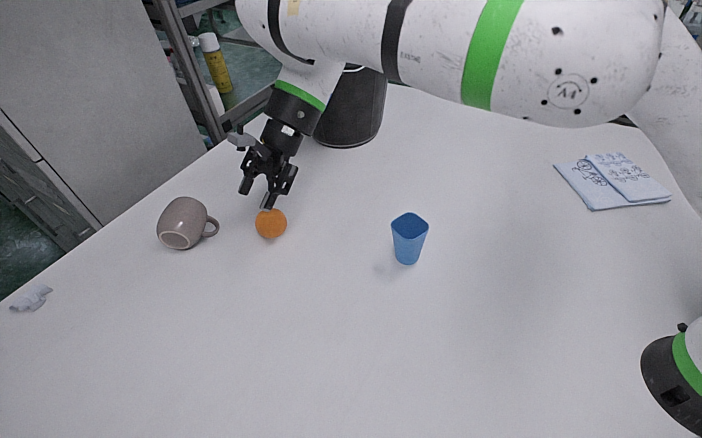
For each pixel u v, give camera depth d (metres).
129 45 0.876
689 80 0.420
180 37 0.960
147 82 0.944
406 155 0.984
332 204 0.856
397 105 1.192
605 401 0.517
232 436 0.511
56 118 0.791
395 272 0.702
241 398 0.548
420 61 0.383
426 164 0.949
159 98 0.988
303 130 0.631
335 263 0.726
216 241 0.789
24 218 2.058
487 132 1.044
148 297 0.692
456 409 0.520
